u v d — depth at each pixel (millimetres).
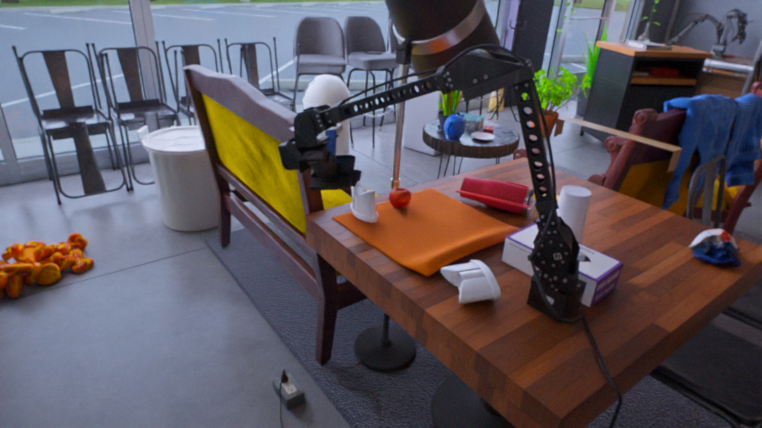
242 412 1686
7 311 2100
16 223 2789
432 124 3328
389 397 1762
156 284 2329
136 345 1954
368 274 1188
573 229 1227
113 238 2693
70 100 3209
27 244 2519
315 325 2099
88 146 3014
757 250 1341
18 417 1622
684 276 1201
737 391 1271
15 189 3191
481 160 4145
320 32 4022
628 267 1226
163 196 2720
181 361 1887
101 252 2558
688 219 1501
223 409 1693
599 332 991
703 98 1849
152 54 3474
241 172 2108
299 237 1792
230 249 2626
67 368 1826
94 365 1846
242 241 2709
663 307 1079
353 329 2088
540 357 917
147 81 3522
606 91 4519
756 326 1547
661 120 1796
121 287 2294
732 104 1910
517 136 3168
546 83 4617
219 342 1993
